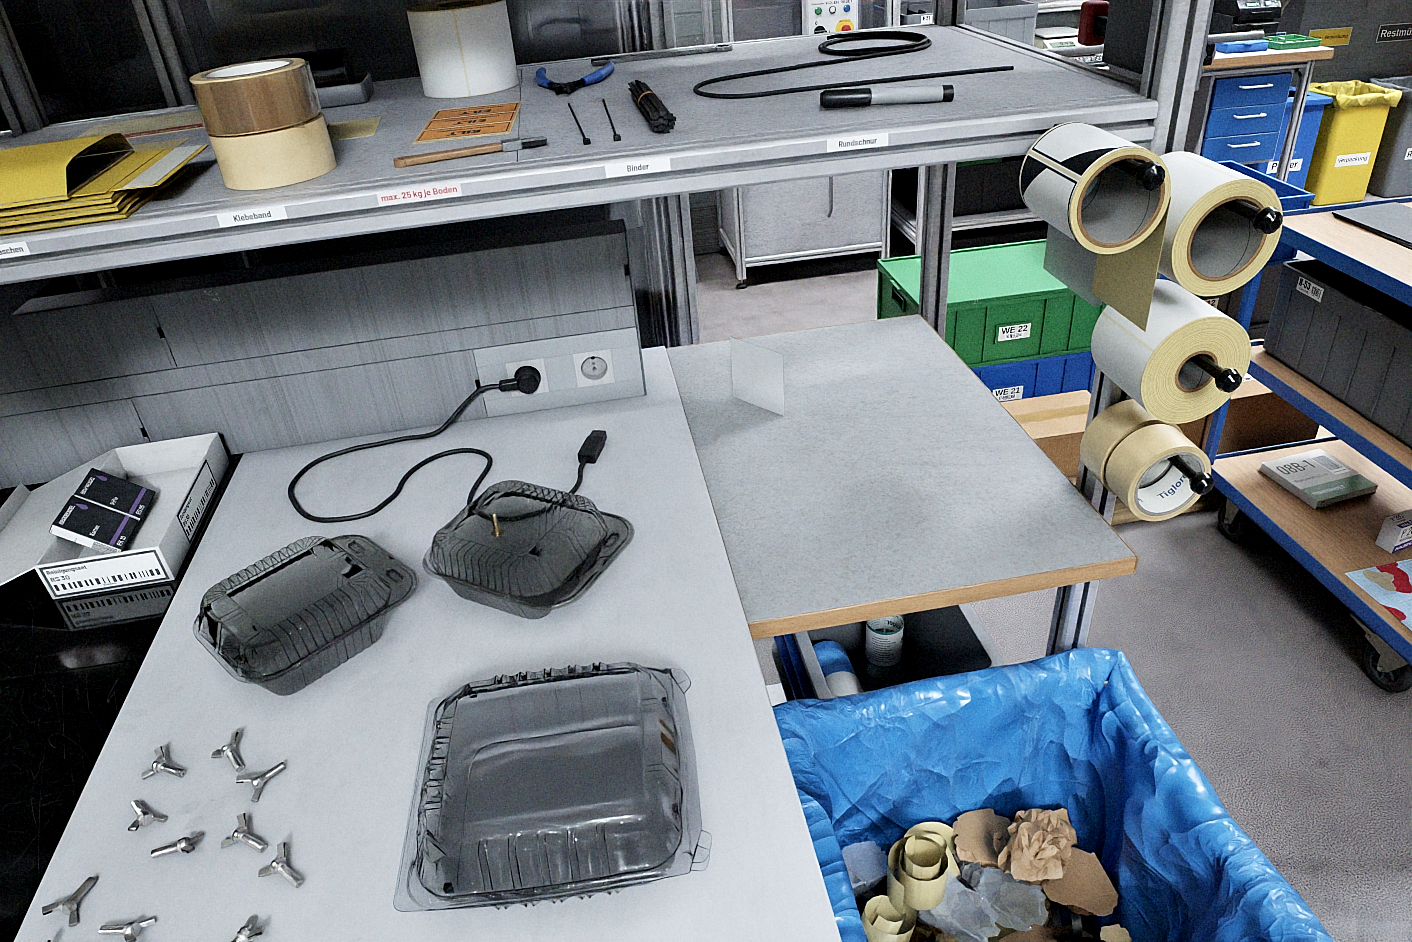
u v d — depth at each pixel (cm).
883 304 302.5
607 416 138.9
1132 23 98.6
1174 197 86.5
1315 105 453.8
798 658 156.5
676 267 163.7
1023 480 119.0
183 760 88.1
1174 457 99.7
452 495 123.9
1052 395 276.3
